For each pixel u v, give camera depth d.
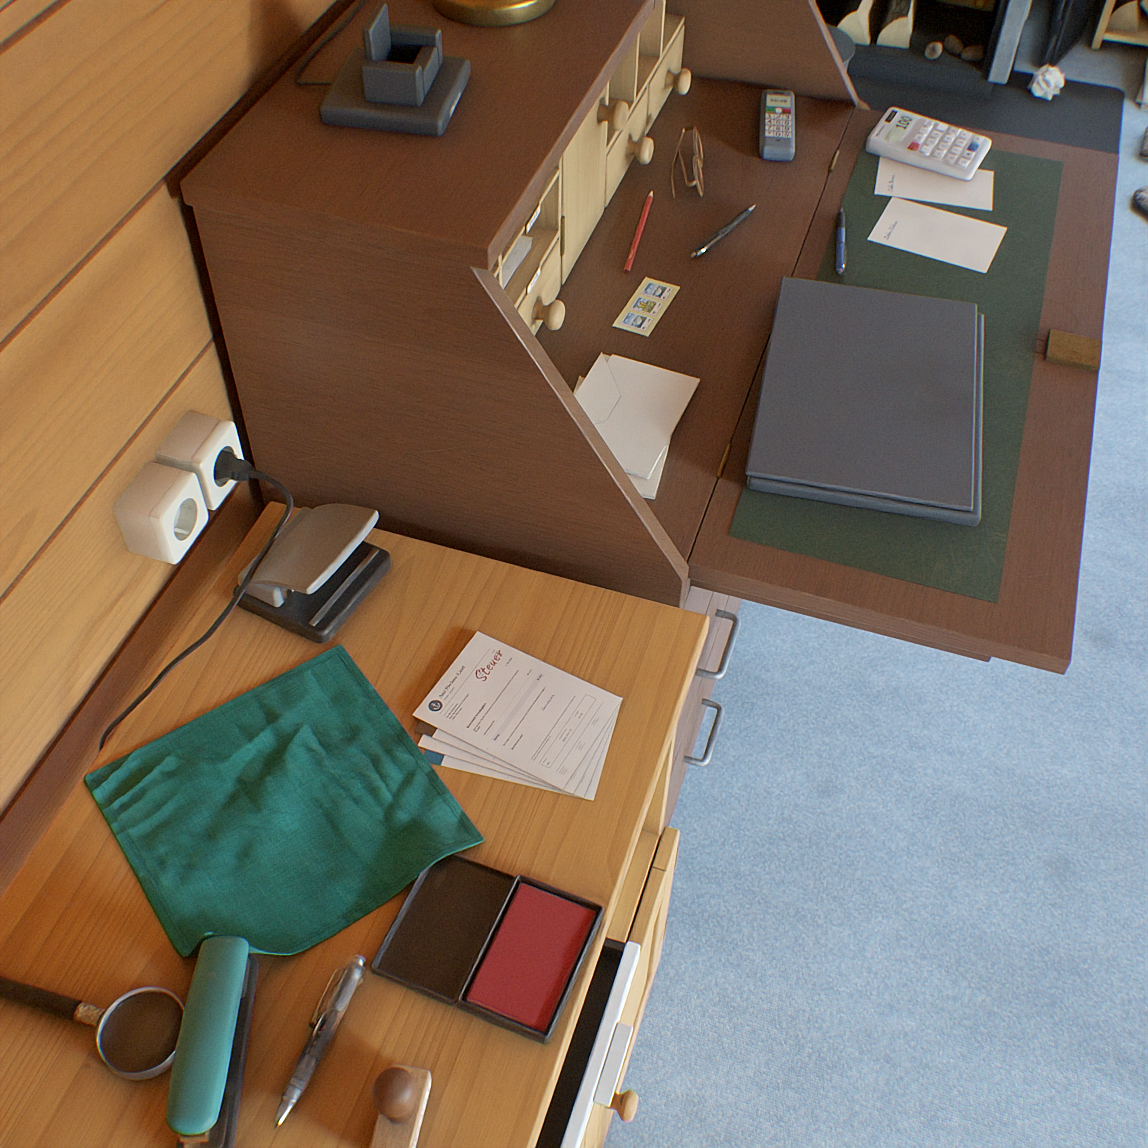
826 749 1.986
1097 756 1.985
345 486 1.272
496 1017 0.915
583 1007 1.293
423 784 1.056
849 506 1.279
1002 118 3.215
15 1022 0.923
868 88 3.301
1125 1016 1.716
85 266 0.974
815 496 1.273
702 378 1.403
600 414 1.347
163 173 1.042
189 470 1.137
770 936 1.783
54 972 0.948
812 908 1.811
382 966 0.951
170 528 1.103
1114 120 3.217
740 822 1.899
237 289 1.119
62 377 0.981
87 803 1.041
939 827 1.899
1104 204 1.638
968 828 1.899
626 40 1.218
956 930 1.793
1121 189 3.019
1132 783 1.954
